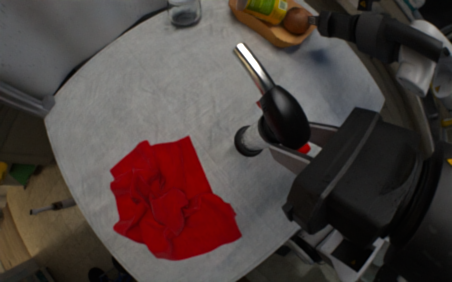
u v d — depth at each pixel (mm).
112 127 259
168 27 299
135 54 282
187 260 245
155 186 235
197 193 261
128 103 268
